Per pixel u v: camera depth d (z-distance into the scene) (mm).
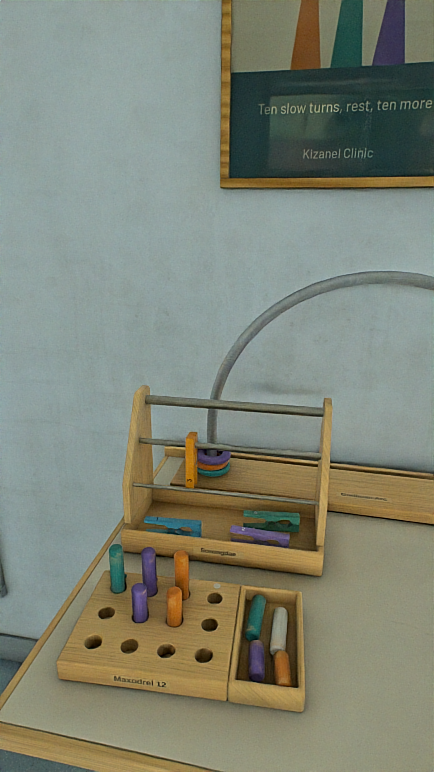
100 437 1176
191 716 541
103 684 576
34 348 1131
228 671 559
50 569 1352
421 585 734
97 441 1181
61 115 949
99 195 984
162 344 1062
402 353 964
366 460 1054
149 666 563
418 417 1000
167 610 615
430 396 981
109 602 653
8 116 970
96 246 1020
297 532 832
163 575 746
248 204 931
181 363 1068
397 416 1008
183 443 793
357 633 649
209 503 900
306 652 620
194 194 945
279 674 558
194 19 851
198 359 1057
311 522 859
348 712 548
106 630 610
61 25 898
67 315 1086
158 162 940
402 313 939
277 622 626
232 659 573
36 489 1269
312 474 991
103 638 599
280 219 928
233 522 856
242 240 955
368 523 877
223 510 890
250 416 1076
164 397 819
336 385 1013
